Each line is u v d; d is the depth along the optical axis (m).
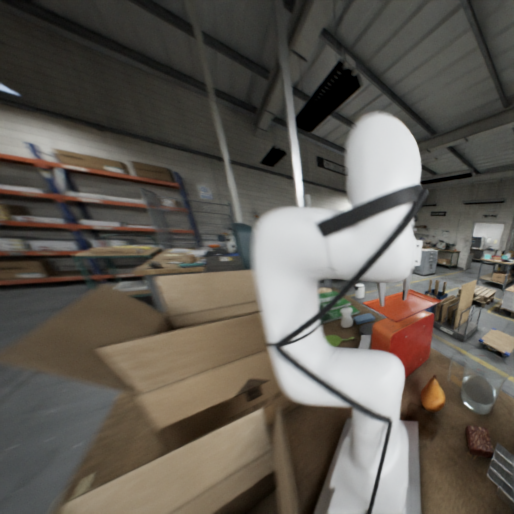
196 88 3.330
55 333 0.222
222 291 0.504
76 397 1.180
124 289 2.242
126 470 0.310
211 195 3.902
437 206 7.896
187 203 3.338
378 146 0.137
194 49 2.516
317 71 2.680
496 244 10.155
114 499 0.184
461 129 3.455
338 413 0.439
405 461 0.290
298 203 1.379
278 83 2.496
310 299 0.210
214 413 0.315
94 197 2.707
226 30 2.217
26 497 0.768
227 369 0.312
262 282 0.165
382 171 0.140
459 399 0.510
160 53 2.642
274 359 0.196
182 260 1.803
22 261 2.460
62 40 2.512
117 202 2.829
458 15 1.845
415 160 0.152
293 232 0.153
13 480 0.810
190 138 3.508
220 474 0.236
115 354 0.206
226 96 3.359
